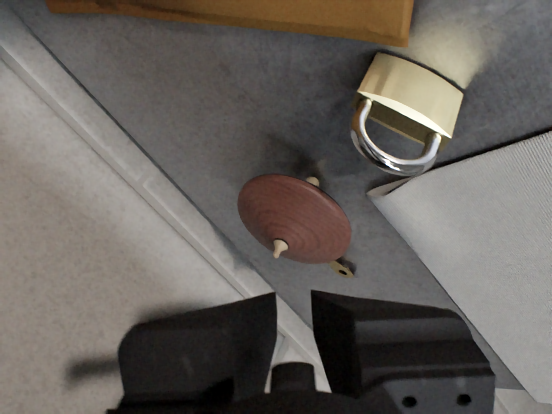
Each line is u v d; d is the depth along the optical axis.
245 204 0.305
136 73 0.331
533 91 0.230
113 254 0.373
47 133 0.353
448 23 0.223
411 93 0.227
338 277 0.414
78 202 0.361
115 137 0.393
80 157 0.368
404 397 0.104
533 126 0.243
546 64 0.219
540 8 0.203
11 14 0.349
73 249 0.352
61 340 0.334
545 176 0.257
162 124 0.360
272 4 0.239
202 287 0.429
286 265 0.434
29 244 0.330
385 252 0.364
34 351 0.321
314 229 0.288
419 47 0.237
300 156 0.325
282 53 0.271
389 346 0.114
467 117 0.254
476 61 0.230
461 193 0.288
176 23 0.286
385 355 0.110
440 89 0.236
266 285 0.489
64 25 0.325
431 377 0.103
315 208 0.280
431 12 0.222
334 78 0.269
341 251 0.305
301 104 0.292
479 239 0.311
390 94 0.224
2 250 0.317
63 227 0.349
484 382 0.103
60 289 0.340
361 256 0.379
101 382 0.349
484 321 0.373
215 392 0.120
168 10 0.275
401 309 0.119
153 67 0.320
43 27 0.335
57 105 0.364
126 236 0.384
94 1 0.294
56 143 0.356
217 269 0.447
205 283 0.432
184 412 0.108
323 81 0.274
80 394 0.337
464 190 0.285
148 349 0.118
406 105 0.221
